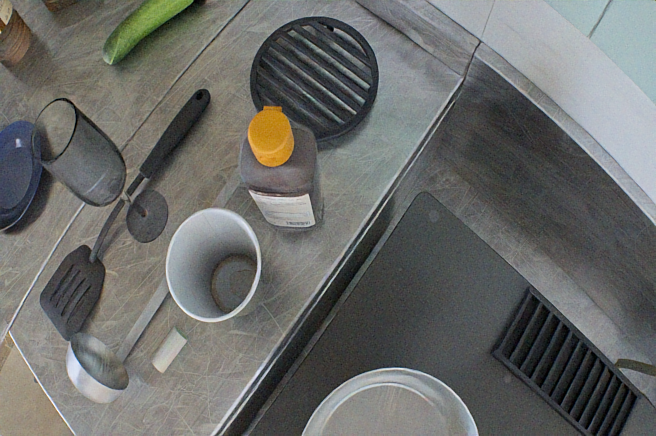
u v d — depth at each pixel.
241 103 0.552
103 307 0.493
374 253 0.725
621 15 0.318
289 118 0.545
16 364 0.572
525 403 0.500
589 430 0.473
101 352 0.468
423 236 0.557
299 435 0.502
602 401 0.481
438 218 0.562
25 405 0.642
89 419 0.459
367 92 0.531
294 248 0.505
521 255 0.716
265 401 0.669
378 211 0.549
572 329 0.507
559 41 0.411
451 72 0.556
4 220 0.511
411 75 0.556
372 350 0.525
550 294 0.697
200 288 0.456
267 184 0.373
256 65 0.545
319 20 0.560
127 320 0.489
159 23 0.573
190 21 0.590
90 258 0.502
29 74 0.588
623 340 0.668
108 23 0.601
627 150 0.434
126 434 0.455
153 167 0.519
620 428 0.474
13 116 0.570
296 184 0.372
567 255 0.660
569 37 0.396
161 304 0.493
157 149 0.522
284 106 0.529
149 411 0.462
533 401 0.500
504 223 0.731
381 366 0.520
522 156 0.577
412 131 0.536
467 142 0.657
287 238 0.508
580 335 0.504
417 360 0.520
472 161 0.686
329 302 0.628
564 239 0.636
